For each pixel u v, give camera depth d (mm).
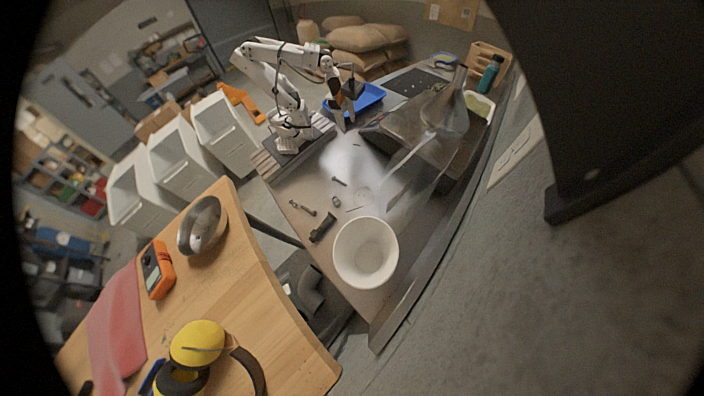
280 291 250
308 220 317
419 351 94
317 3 2787
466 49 1763
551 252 53
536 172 104
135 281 172
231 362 155
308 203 339
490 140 351
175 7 1668
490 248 111
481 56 701
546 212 61
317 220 318
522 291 56
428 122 343
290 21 3756
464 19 1519
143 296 164
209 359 122
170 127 839
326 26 2367
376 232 249
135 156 627
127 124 1403
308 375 168
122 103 1590
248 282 236
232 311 203
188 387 86
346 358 246
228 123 1374
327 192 357
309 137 360
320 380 166
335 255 189
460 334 73
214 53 2928
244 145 1159
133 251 789
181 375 105
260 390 133
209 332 144
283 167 355
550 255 53
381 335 152
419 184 378
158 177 687
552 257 51
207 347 126
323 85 2518
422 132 335
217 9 2391
